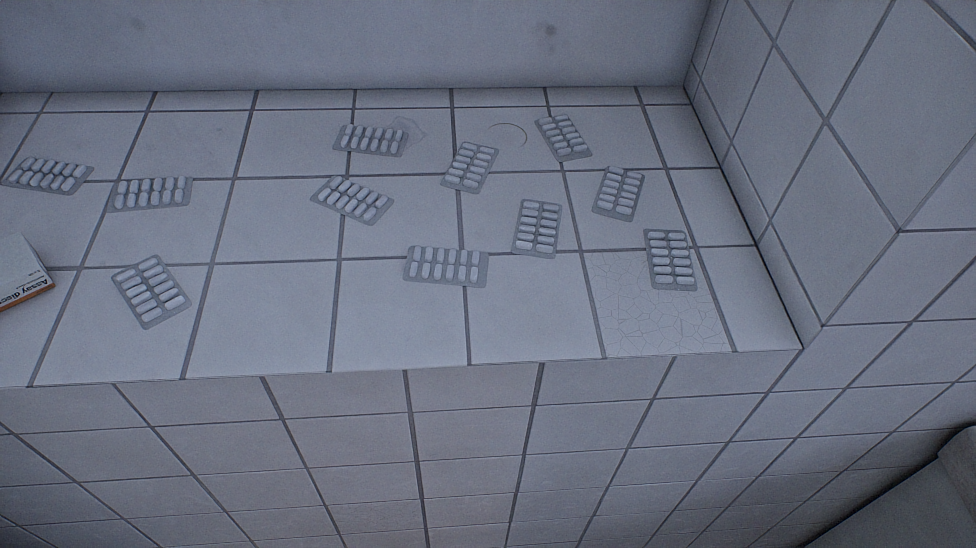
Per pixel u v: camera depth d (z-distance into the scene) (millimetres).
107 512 918
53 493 848
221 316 700
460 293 735
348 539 1110
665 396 772
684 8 915
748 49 807
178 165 850
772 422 863
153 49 897
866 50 590
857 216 609
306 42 908
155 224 781
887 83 562
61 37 872
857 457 998
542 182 862
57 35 869
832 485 1099
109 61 906
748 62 808
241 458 810
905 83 541
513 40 933
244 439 768
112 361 658
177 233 774
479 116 947
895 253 580
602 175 876
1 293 677
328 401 711
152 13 856
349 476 888
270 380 665
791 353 714
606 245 793
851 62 609
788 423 870
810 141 681
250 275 738
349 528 1065
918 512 1043
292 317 703
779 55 737
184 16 863
